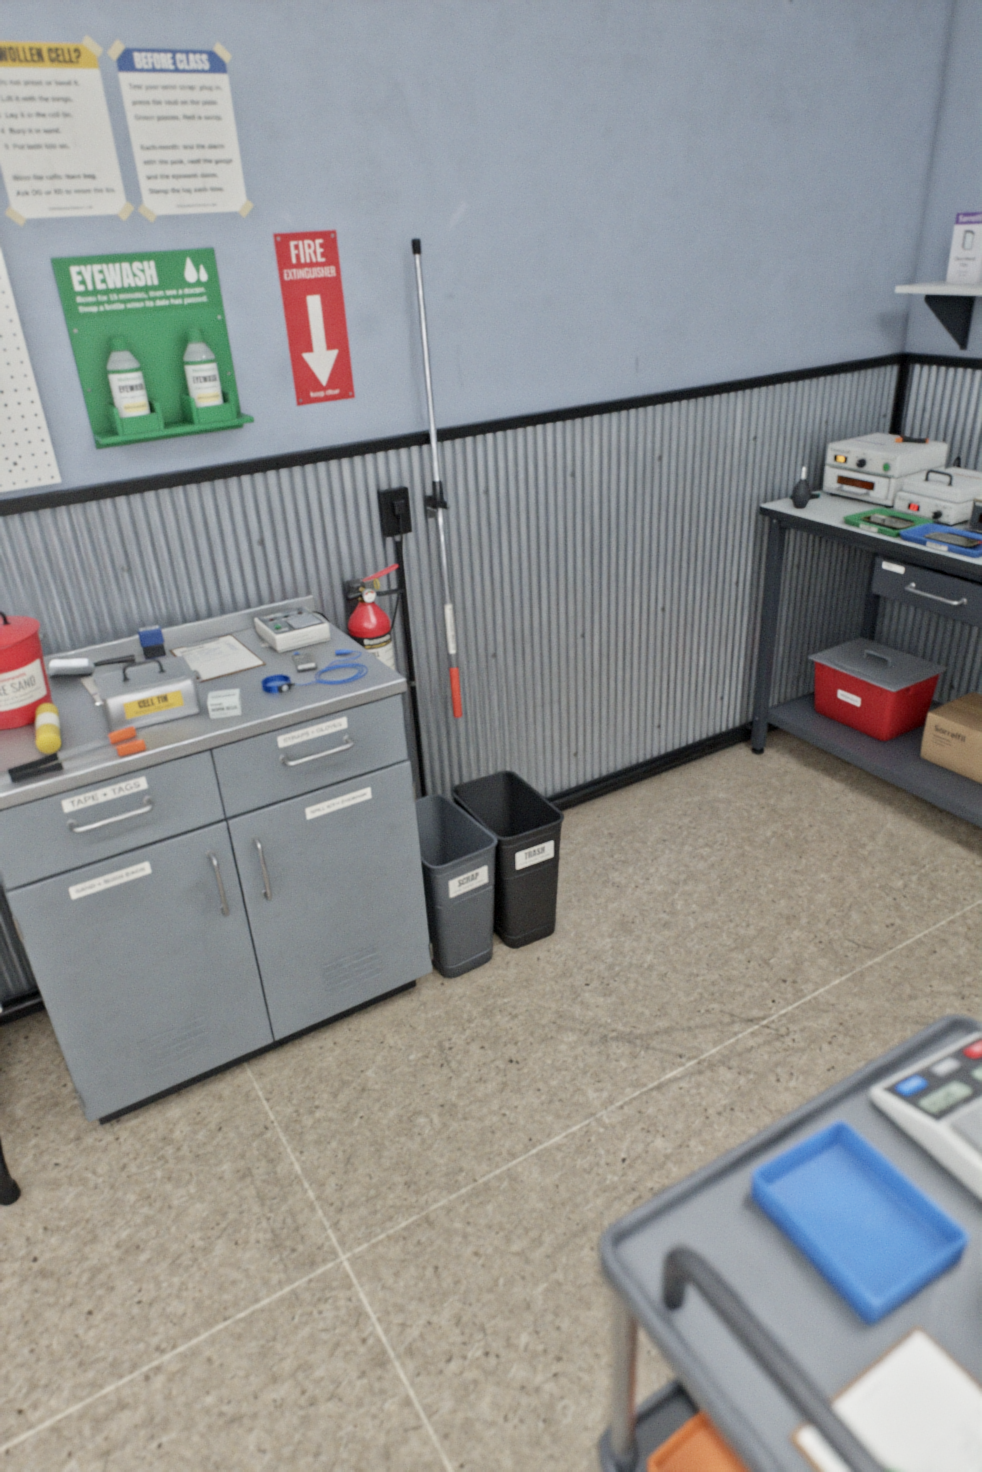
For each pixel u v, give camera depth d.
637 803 3.229
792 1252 0.917
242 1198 1.982
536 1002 2.433
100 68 1.832
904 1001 2.369
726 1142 2.039
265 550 2.347
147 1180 2.032
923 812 3.092
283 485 2.309
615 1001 2.422
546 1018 2.383
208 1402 1.637
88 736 1.872
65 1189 2.023
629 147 2.451
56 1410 1.639
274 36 1.958
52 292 1.931
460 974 2.527
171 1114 2.182
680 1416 1.125
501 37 2.187
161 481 2.145
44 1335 1.753
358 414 2.354
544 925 2.621
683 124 2.504
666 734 3.343
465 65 2.170
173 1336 1.739
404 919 2.303
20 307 1.913
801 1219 0.943
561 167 2.379
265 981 2.159
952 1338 0.840
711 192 2.626
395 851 2.208
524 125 2.291
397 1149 2.067
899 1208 0.947
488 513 2.629
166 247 2.004
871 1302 0.838
